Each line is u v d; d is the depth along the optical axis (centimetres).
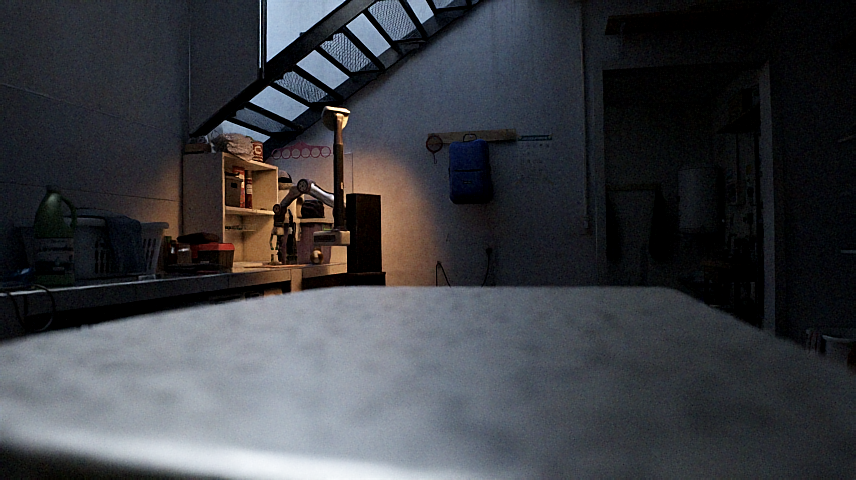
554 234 332.2
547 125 332.9
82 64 226.1
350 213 285.3
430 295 73.5
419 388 25.7
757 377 26.0
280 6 374.0
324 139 366.5
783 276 302.1
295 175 370.8
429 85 349.5
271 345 37.5
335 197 280.9
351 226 284.8
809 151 299.5
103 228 194.1
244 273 233.9
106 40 239.0
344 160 362.7
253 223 345.0
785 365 28.3
